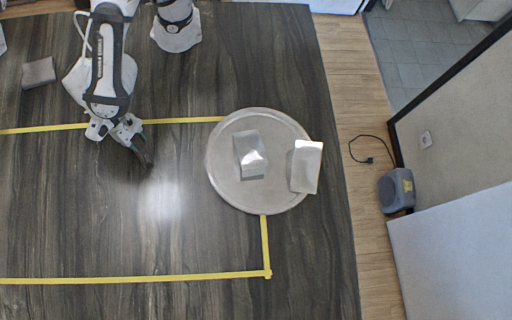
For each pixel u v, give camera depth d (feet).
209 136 3.458
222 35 3.822
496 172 3.945
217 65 3.723
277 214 3.331
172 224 3.307
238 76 3.690
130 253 3.241
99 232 3.286
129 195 3.373
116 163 3.450
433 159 5.240
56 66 3.728
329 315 3.101
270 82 3.675
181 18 3.300
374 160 6.320
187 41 3.670
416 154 5.692
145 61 3.734
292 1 6.814
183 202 3.358
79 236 3.276
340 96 6.641
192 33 3.609
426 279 4.981
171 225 3.305
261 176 3.418
